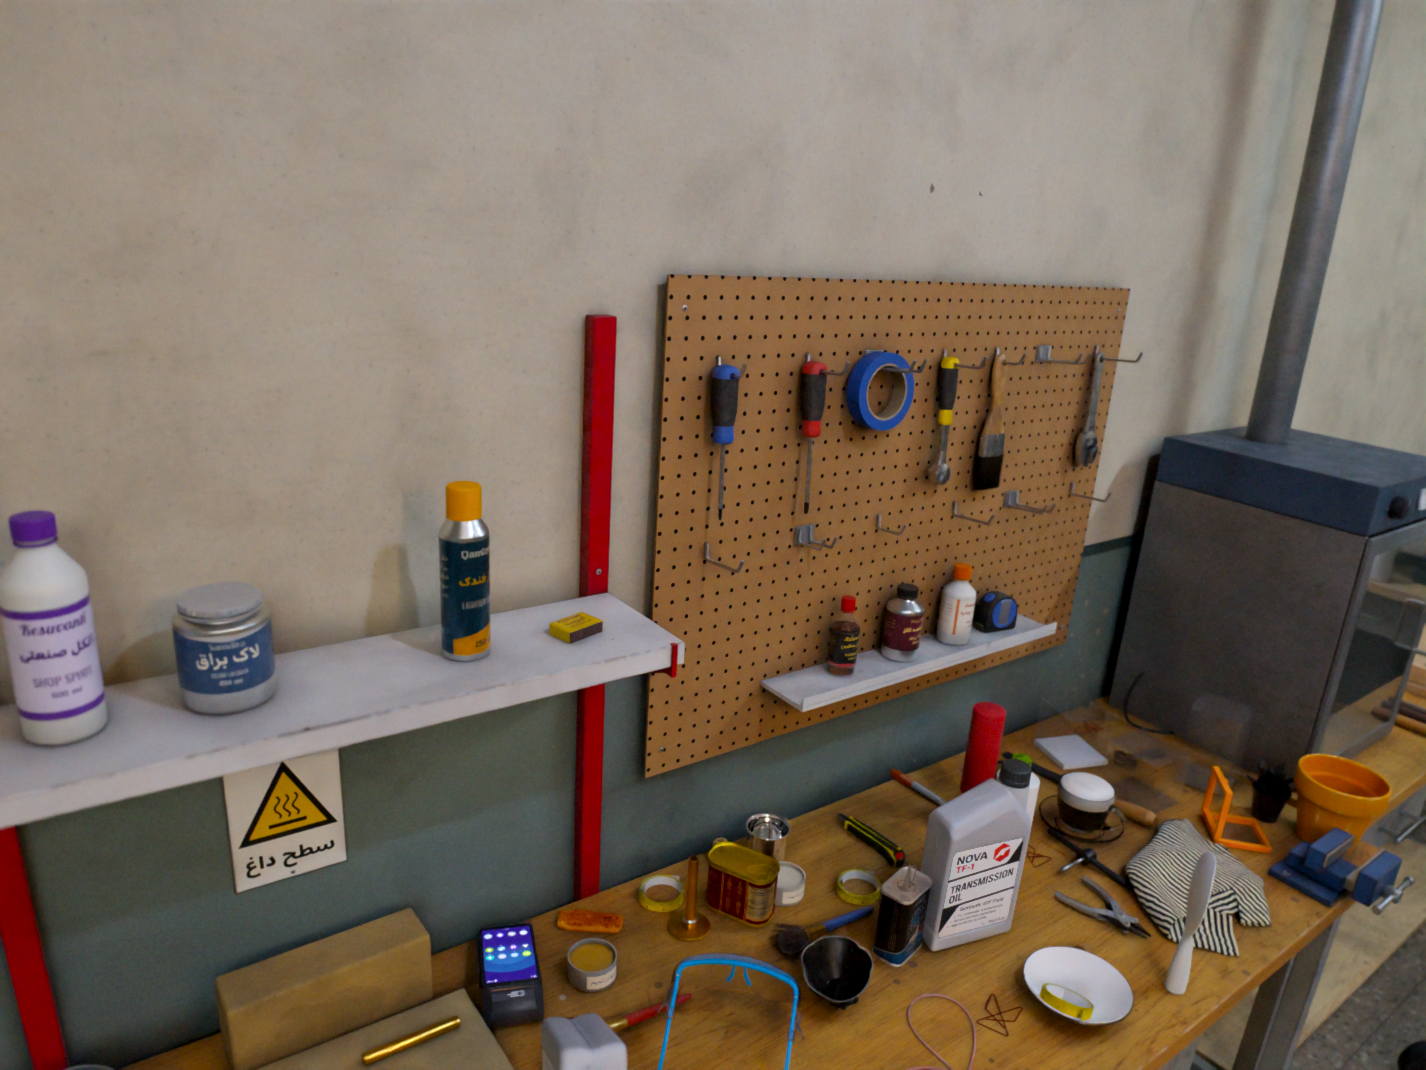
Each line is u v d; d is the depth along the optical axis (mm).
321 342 989
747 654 1443
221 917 1102
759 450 1343
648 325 1209
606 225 1136
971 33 1379
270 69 890
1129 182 1691
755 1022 1192
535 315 1117
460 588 1014
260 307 946
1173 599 1931
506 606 1206
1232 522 1813
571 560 1242
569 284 1131
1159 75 1657
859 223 1359
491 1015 1139
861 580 1543
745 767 1544
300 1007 1059
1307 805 1594
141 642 969
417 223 1010
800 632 1496
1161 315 1868
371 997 1114
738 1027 1182
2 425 847
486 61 1002
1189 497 1876
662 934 1332
